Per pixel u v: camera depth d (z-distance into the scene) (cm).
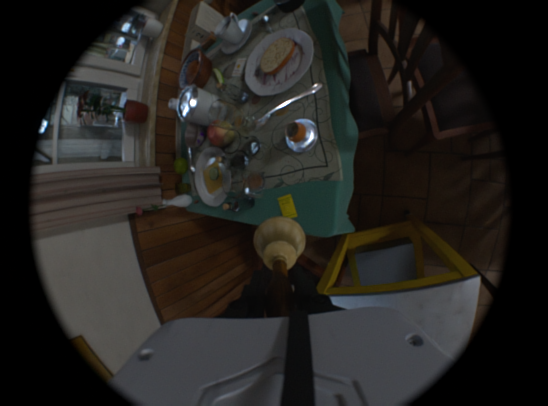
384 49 65.8
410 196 77.5
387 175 83.4
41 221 25.1
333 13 31.1
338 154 31.4
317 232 36.8
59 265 33.2
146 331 63.6
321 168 33.9
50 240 30.9
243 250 132.9
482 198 51.2
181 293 84.4
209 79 49.6
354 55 44.9
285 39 29.2
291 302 11.0
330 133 31.5
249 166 44.9
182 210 84.1
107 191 46.6
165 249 76.3
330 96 29.9
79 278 39.9
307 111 33.3
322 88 30.3
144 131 65.4
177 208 81.4
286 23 30.5
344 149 34.4
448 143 59.7
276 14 31.1
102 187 44.7
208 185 55.2
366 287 34.3
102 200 44.7
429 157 67.9
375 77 43.7
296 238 22.0
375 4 21.3
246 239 135.3
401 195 80.4
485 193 49.7
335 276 49.4
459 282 19.3
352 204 97.9
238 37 36.8
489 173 46.7
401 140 75.3
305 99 33.0
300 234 23.1
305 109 33.5
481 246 52.7
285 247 18.8
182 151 65.0
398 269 60.5
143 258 66.1
